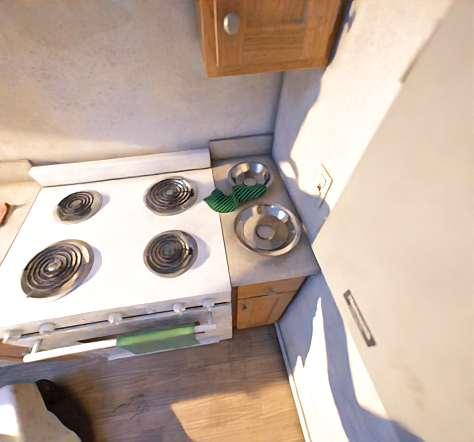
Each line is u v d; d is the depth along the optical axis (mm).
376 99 413
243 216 819
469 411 228
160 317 772
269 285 805
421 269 251
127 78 763
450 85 203
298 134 756
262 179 964
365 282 349
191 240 795
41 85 749
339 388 715
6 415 949
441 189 219
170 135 951
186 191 944
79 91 775
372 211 313
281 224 818
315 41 485
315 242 509
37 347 752
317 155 650
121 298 679
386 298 310
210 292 683
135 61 729
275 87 855
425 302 253
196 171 1022
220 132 974
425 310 254
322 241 470
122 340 746
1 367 1378
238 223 794
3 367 1378
